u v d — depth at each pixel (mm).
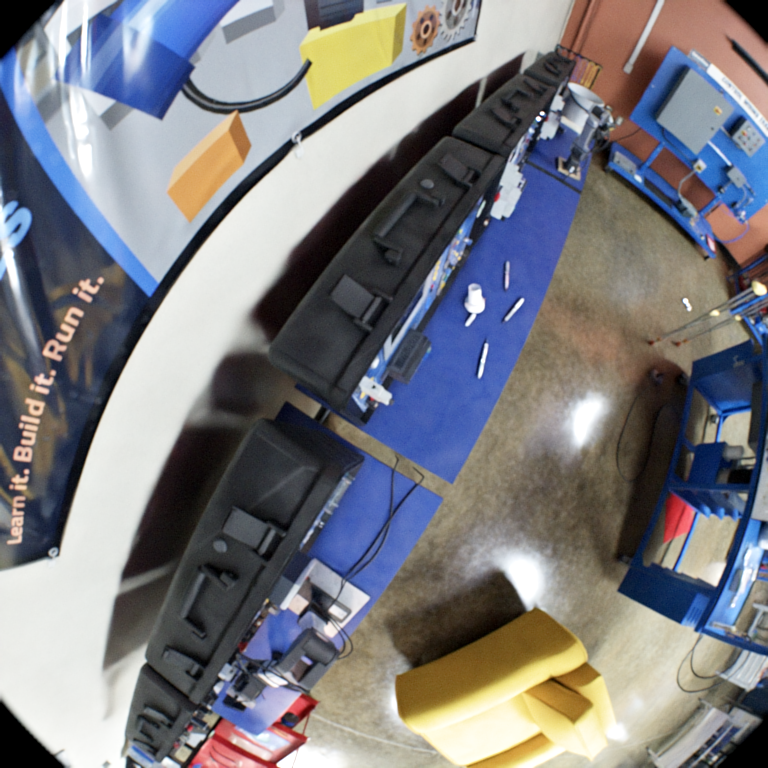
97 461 363
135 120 169
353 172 661
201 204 348
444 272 877
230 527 406
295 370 504
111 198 210
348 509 908
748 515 694
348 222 803
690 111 974
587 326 1852
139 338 366
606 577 1491
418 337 847
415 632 1446
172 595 396
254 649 779
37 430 219
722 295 2000
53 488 256
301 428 671
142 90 147
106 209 212
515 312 1048
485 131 643
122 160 191
